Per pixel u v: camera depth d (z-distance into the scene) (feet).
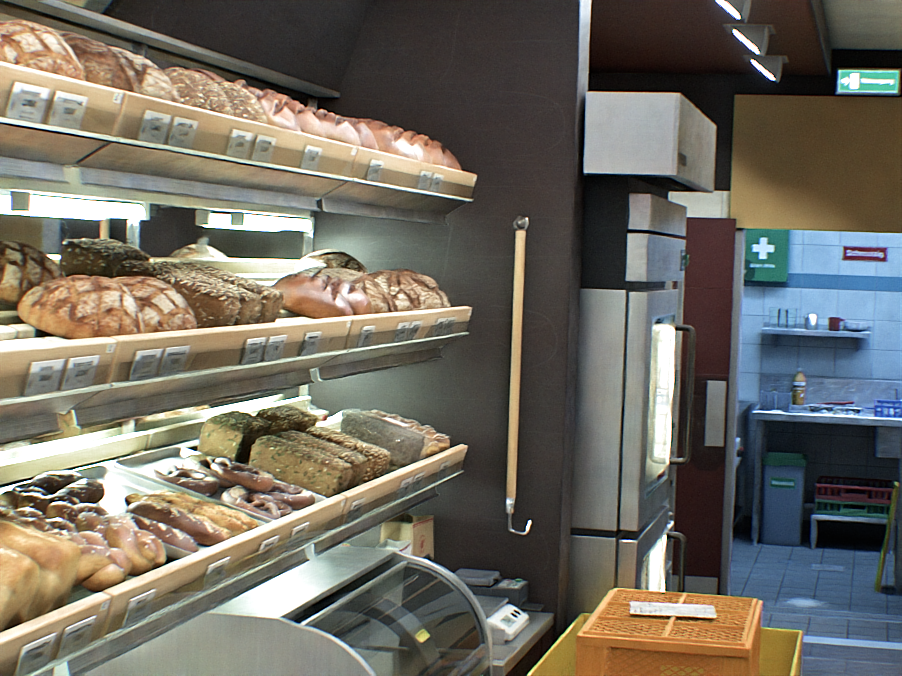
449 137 15.396
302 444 12.170
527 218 15.265
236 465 11.243
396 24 15.464
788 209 28.205
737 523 40.408
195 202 12.851
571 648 15.254
